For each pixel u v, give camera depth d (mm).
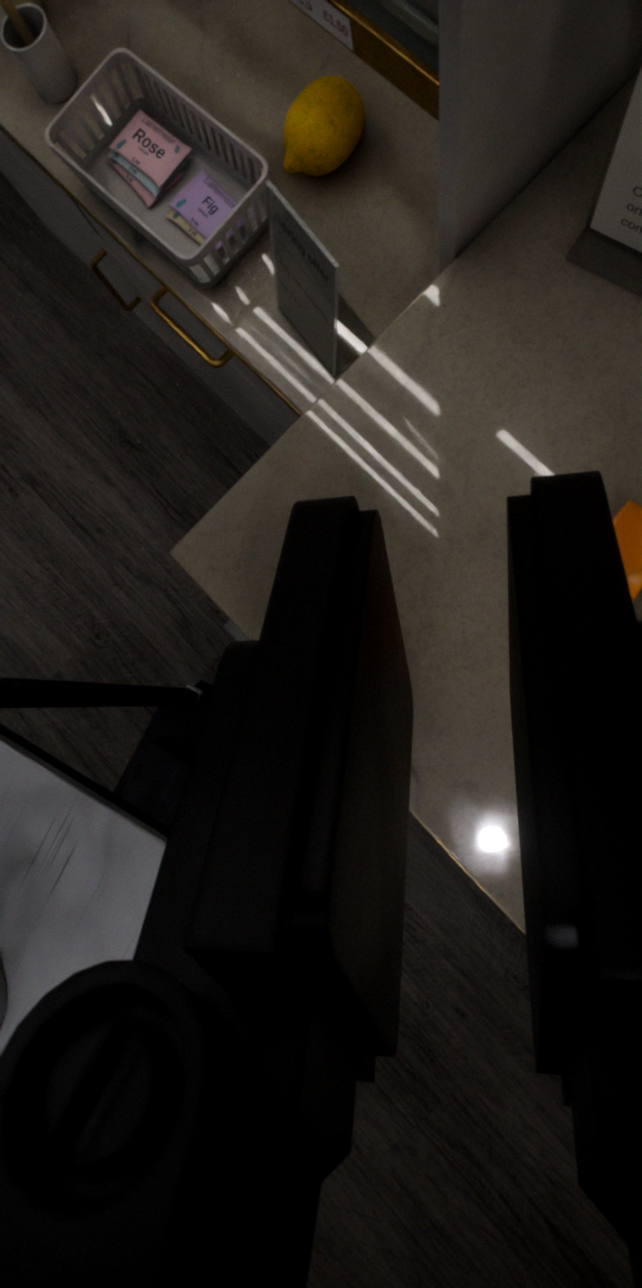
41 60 761
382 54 441
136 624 1547
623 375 525
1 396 1659
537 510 51
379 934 51
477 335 548
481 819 517
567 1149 1301
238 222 744
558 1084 1313
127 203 783
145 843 585
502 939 1353
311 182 747
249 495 572
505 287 548
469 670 528
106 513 1583
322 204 743
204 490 1544
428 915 1382
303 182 749
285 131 702
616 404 525
